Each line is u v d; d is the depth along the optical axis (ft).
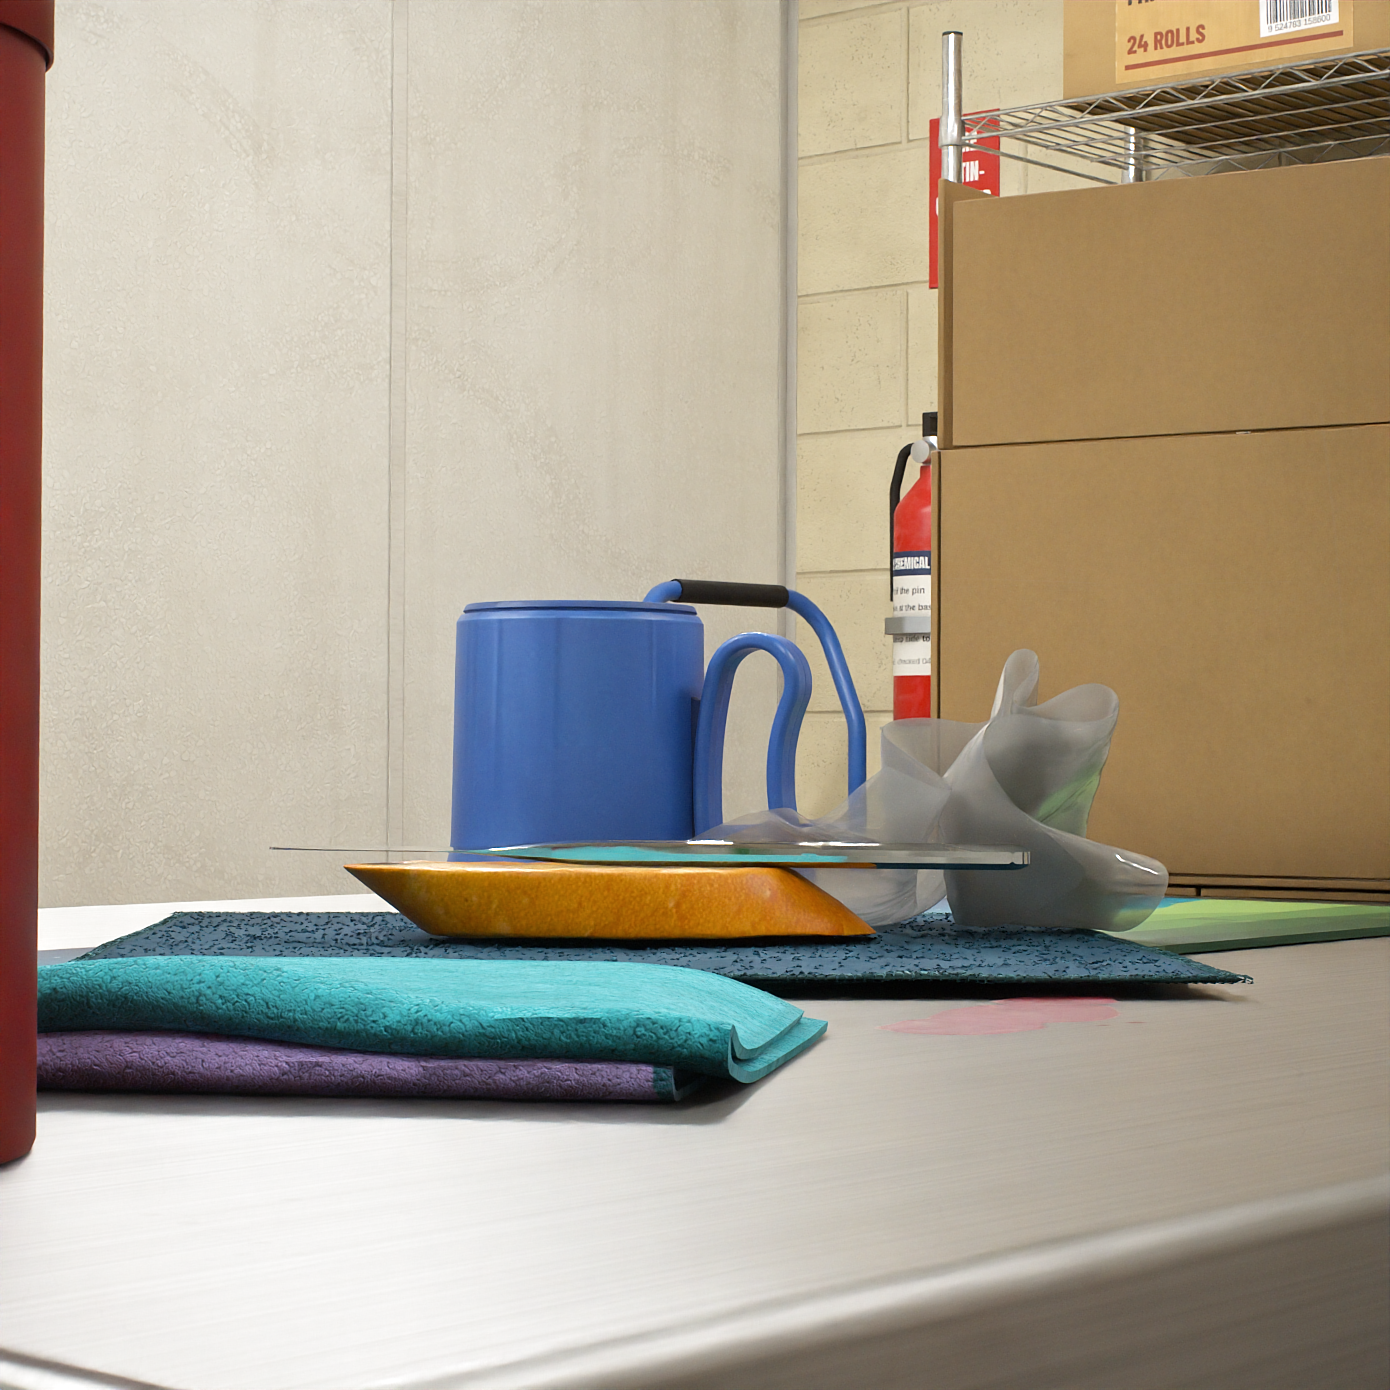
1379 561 4.166
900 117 14.198
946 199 4.565
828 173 14.469
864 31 14.345
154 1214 1.316
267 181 12.095
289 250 12.181
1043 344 4.447
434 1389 0.978
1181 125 12.257
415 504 12.704
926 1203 1.357
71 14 11.360
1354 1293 1.431
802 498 14.536
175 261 11.731
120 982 1.764
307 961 2.146
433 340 12.795
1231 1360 1.344
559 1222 1.298
